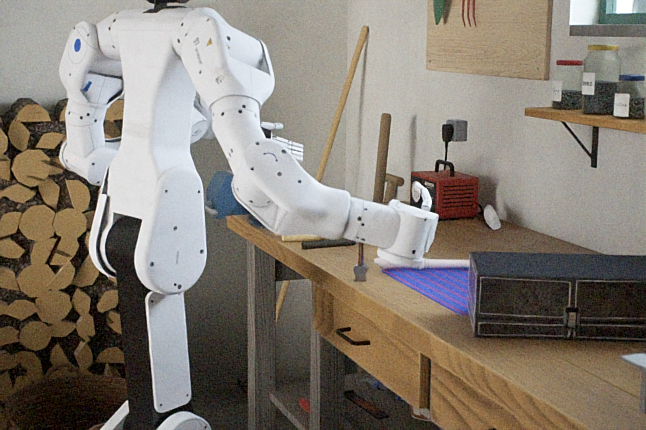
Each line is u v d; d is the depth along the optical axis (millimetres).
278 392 3147
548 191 2801
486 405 1763
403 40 3582
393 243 1830
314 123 4060
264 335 3112
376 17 3781
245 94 1836
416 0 3472
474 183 3002
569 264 1914
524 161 2904
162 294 2113
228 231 4005
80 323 3486
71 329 3477
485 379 1705
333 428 2627
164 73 2020
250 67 1871
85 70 2197
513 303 1839
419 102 3495
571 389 1597
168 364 2149
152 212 2013
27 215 3351
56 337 3506
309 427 2873
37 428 3227
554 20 2728
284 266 3113
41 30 3619
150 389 2136
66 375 3497
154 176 2028
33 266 3386
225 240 4007
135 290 2104
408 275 2321
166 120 2059
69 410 3288
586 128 2624
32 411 3215
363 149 3963
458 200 2992
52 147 3366
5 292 3416
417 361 2006
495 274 1835
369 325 2217
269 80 1899
